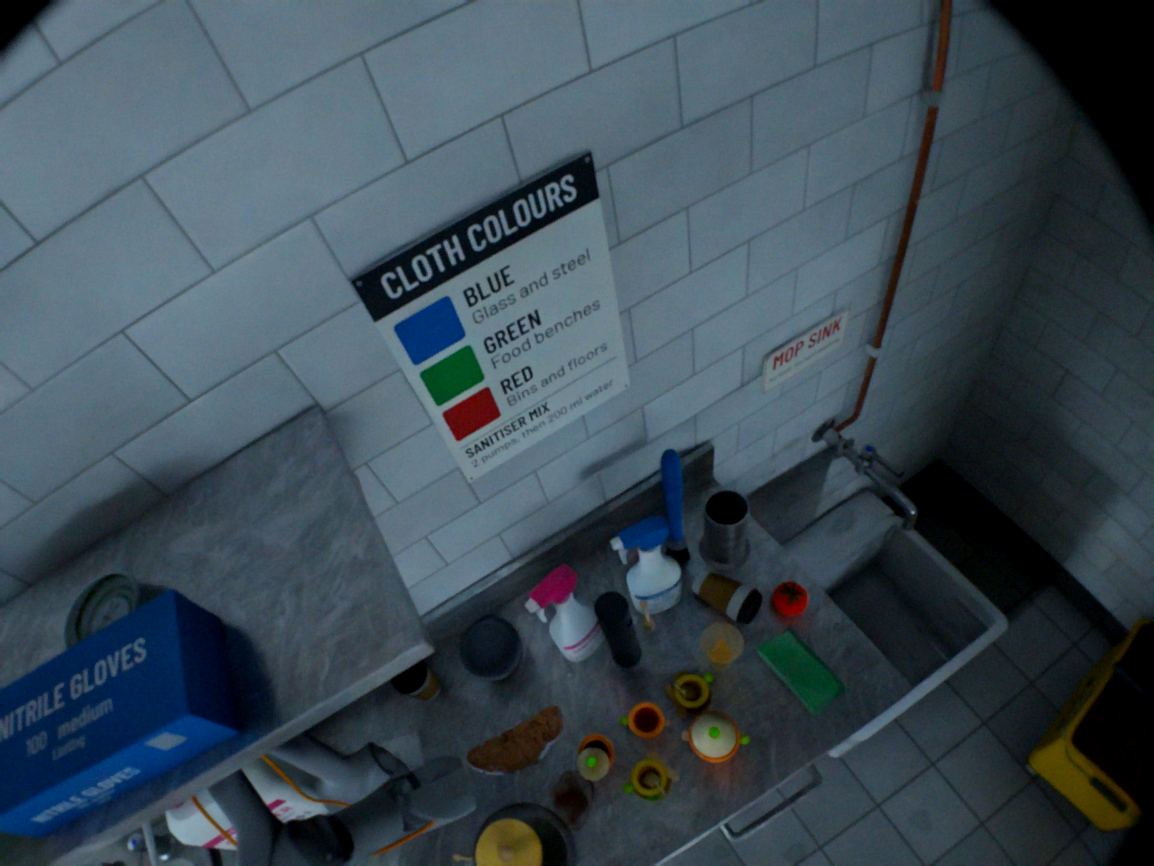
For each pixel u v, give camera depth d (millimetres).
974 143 867
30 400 507
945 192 924
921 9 635
